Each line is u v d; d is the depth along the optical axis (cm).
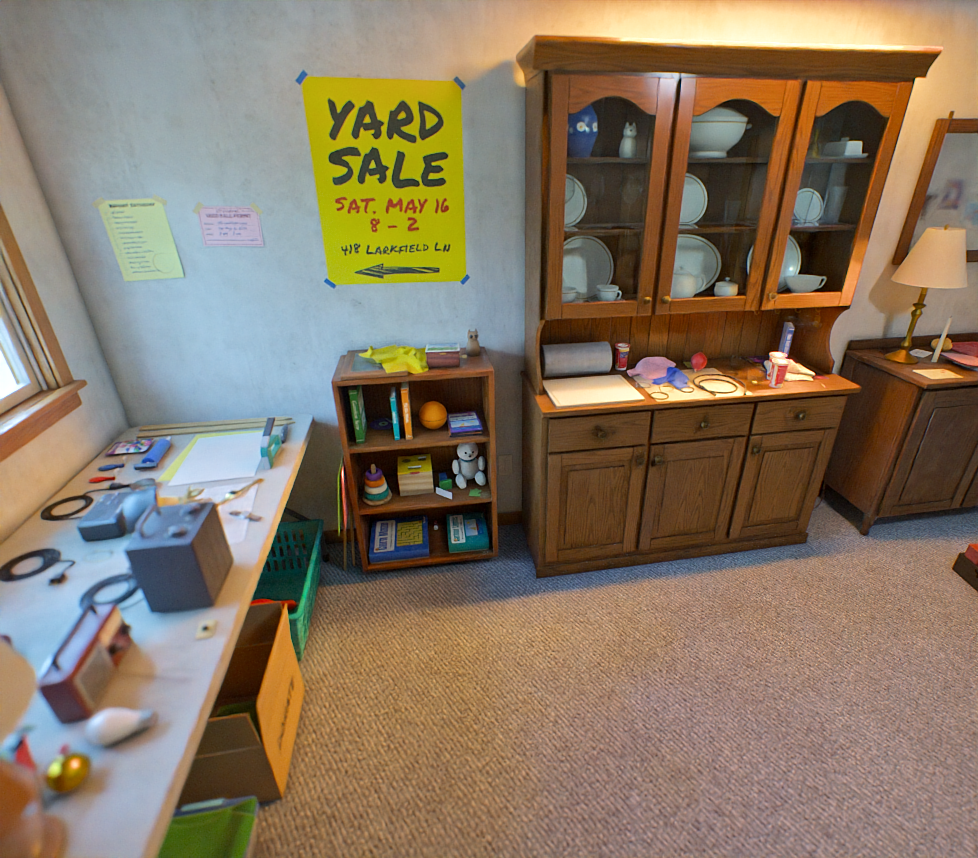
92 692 103.3
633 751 170.3
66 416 184.6
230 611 126.9
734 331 249.0
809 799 156.9
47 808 88.1
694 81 171.2
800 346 250.7
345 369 202.5
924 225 243.4
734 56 169.9
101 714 96.8
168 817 89.4
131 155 181.9
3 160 166.1
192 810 138.5
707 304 207.2
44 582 136.2
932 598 229.2
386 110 188.6
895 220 241.3
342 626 217.8
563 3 183.6
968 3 205.9
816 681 192.8
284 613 170.0
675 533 244.6
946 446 245.0
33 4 161.1
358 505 228.2
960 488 259.0
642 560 248.9
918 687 190.3
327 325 218.9
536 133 180.5
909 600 228.3
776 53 171.0
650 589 235.9
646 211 187.4
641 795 158.3
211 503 131.9
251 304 210.1
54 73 169.0
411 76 185.5
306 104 183.9
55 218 186.2
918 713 181.3
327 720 180.5
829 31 201.9
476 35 183.5
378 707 184.9
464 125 195.1
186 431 211.9
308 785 161.4
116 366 211.6
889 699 186.1
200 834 132.7
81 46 167.3
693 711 182.7
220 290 205.8
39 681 96.7
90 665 103.0
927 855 144.2
